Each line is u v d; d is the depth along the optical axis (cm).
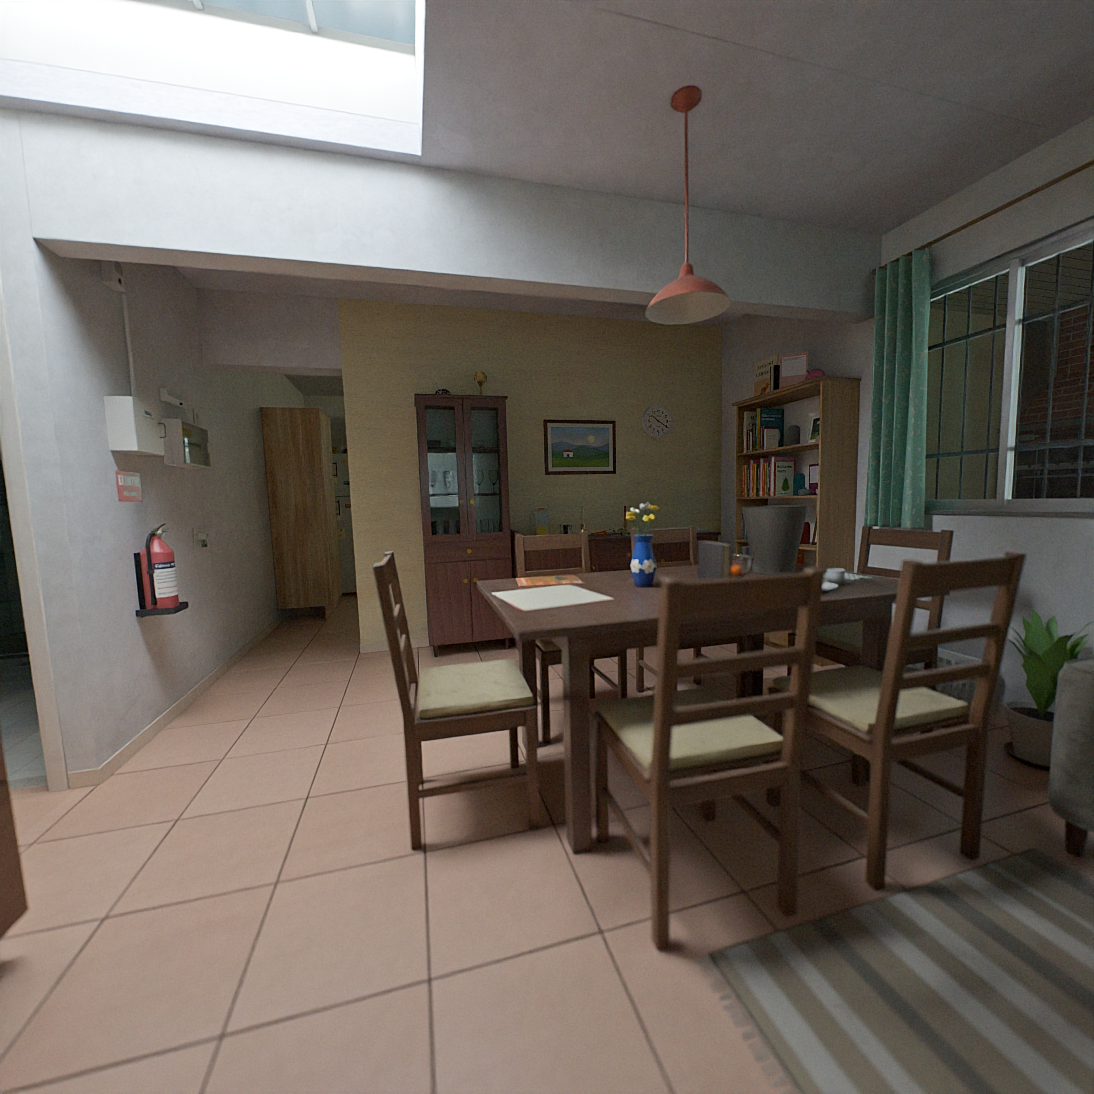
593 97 175.1
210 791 189.2
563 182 222.1
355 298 340.1
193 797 185.6
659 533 275.3
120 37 171.6
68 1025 102.9
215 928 126.8
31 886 142.3
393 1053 96.5
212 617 313.5
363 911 131.1
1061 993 102.9
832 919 123.5
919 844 149.5
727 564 150.8
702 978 110.0
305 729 240.4
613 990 108.0
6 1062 95.9
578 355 388.0
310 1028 101.6
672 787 114.7
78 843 160.8
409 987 109.9
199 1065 95.1
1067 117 189.0
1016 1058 91.4
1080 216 193.8
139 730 225.7
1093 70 167.4
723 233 248.7
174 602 236.3
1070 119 190.0
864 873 138.9
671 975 111.0
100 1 169.2
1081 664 139.0
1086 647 199.7
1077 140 193.1
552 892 135.8
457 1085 90.9
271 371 343.9
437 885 139.5
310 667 333.6
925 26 150.5
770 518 205.5
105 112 173.9
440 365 360.5
